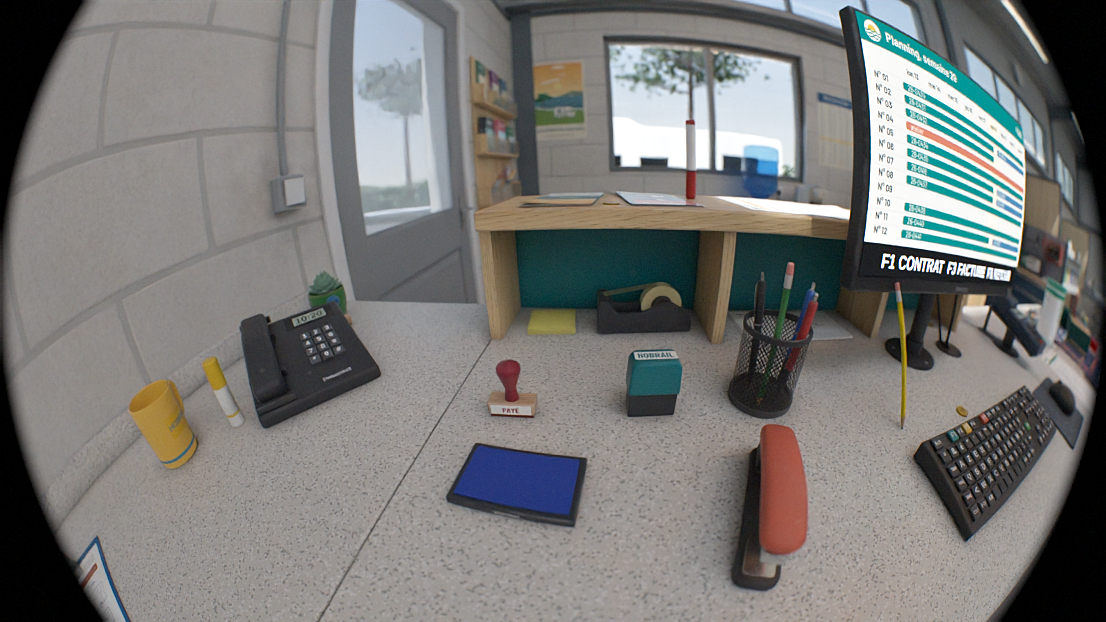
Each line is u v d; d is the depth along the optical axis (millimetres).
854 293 475
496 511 234
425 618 145
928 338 377
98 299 161
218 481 208
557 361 461
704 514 219
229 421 290
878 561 117
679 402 359
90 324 142
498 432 333
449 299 1468
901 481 172
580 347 494
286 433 304
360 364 417
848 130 1824
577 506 235
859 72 198
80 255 119
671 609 149
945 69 141
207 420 291
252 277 508
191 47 234
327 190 698
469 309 649
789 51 1719
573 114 2221
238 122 412
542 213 431
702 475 258
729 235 415
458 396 392
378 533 208
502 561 196
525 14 1966
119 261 203
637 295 601
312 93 595
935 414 222
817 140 1933
